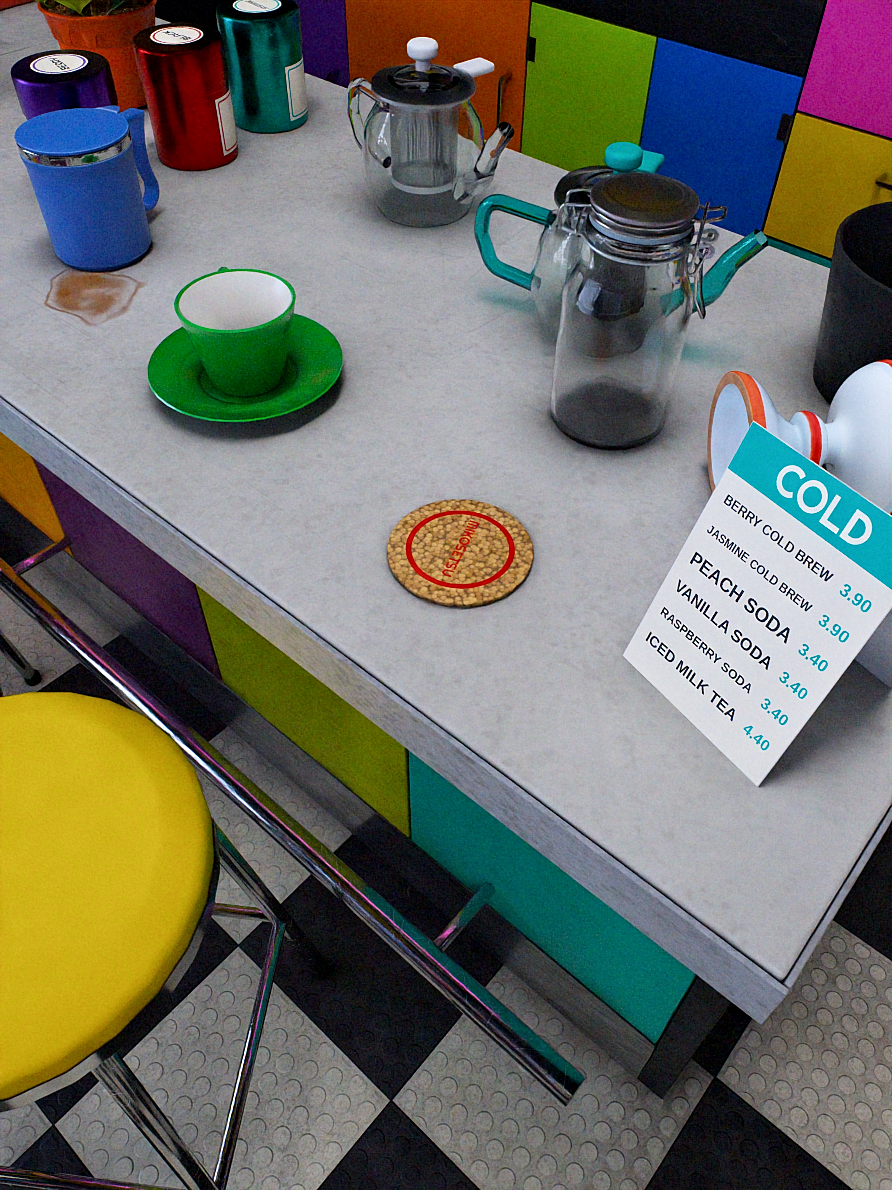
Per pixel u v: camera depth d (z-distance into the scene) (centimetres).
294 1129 116.2
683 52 182.8
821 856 43.5
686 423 65.5
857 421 54.4
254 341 61.4
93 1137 115.3
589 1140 116.0
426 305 75.3
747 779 46.2
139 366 69.0
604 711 48.8
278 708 133.7
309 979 128.6
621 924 98.1
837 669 41.7
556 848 46.4
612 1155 114.9
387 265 79.5
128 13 92.9
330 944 131.9
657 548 57.0
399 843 131.1
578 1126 117.0
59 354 69.8
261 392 65.7
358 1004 126.5
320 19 240.3
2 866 69.5
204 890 71.7
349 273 78.5
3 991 63.6
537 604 53.8
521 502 59.6
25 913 67.2
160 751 77.4
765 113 178.9
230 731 155.6
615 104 198.7
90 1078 119.7
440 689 49.6
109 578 154.4
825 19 163.1
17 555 182.2
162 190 88.3
